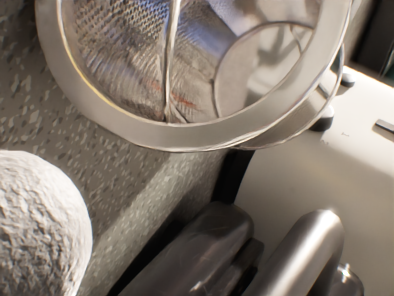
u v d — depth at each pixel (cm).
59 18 18.9
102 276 35.3
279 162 44.2
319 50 17.2
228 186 45.7
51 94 23.1
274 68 27.4
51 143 24.6
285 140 26.5
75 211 8.2
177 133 17.9
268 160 44.4
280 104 17.3
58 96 23.6
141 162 33.0
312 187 43.5
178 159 37.5
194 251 37.2
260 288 27.4
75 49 19.2
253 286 27.7
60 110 24.1
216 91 27.9
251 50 27.6
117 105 18.4
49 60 18.9
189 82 28.2
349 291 37.5
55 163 25.5
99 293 36.1
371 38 67.8
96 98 18.5
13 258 7.4
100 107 18.5
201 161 41.4
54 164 25.5
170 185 38.3
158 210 38.4
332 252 31.2
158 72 27.8
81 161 27.3
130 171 32.3
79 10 20.5
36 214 7.7
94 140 27.5
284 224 44.8
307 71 17.2
